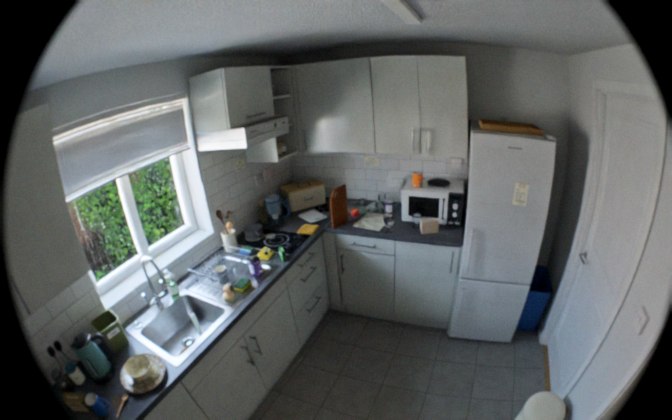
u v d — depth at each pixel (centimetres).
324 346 239.9
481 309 208.6
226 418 141.3
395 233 219.5
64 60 63.1
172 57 144.4
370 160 265.8
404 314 246.1
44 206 71.3
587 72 132.8
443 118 197.9
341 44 216.4
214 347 136.8
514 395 165.5
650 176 79.1
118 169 134.6
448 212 217.8
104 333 107.9
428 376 200.2
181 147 178.6
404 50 216.6
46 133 67.7
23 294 59.3
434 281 222.9
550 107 187.8
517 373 183.3
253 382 167.7
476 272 199.1
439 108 196.1
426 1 92.9
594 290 133.7
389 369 211.7
